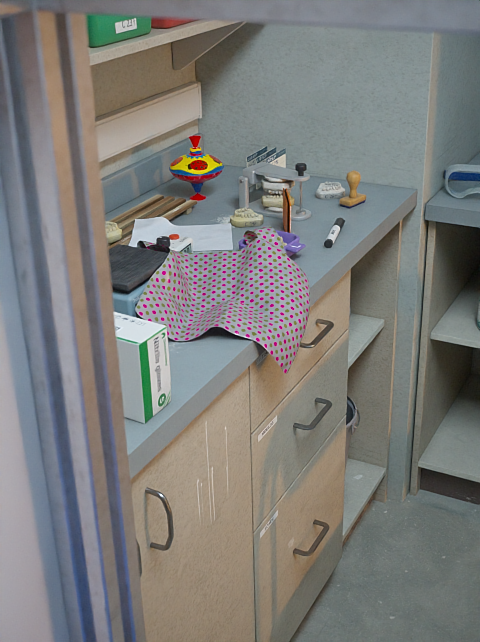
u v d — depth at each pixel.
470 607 2.132
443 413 2.641
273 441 1.624
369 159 2.128
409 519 2.428
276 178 1.915
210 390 1.330
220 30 2.056
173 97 2.127
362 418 2.412
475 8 0.344
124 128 1.974
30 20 0.447
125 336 1.188
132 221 1.891
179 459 1.312
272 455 1.633
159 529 1.297
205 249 1.784
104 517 0.589
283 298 1.531
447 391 2.633
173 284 1.503
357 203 1.998
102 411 0.574
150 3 0.411
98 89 1.915
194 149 2.014
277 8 0.382
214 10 0.397
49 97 0.464
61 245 0.499
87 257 0.527
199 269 1.624
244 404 1.481
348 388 2.394
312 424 1.697
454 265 2.416
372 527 2.402
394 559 2.288
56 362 0.553
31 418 0.566
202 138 2.303
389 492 2.500
